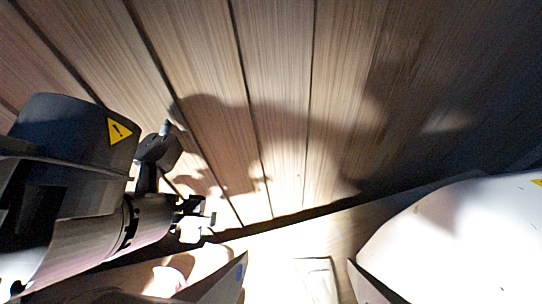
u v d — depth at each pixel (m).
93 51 0.130
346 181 0.364
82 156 0.082
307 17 0.146
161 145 0.163
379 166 0.353
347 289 0.238
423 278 0.119
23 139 0.069
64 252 0.073
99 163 0.089
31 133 0.071
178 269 0.299
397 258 0.143
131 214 0.117
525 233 0.081
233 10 0.135
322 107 0.219
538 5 0.178
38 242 0.067
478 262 0.092
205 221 0.170
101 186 0.089
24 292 0.064
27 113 0.073
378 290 0.061
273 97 0.195
